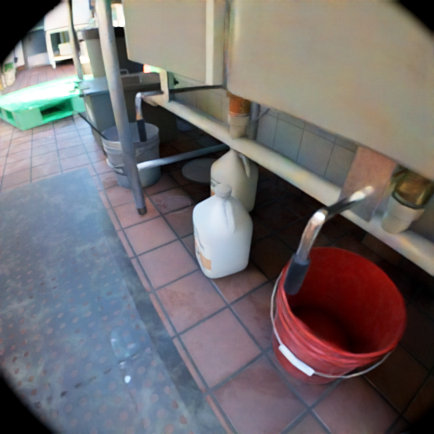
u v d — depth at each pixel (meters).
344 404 0.496
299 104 0.235
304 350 0.422
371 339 0.507
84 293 0.683
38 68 4.931
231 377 0.541
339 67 0.187
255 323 0.646
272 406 0.494
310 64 0.208
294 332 0.424
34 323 0.595
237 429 0.458
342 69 0.186
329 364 0.405
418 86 0.146
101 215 0.946
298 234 0.926
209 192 1.117
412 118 0.157
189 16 0.328
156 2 0.390
